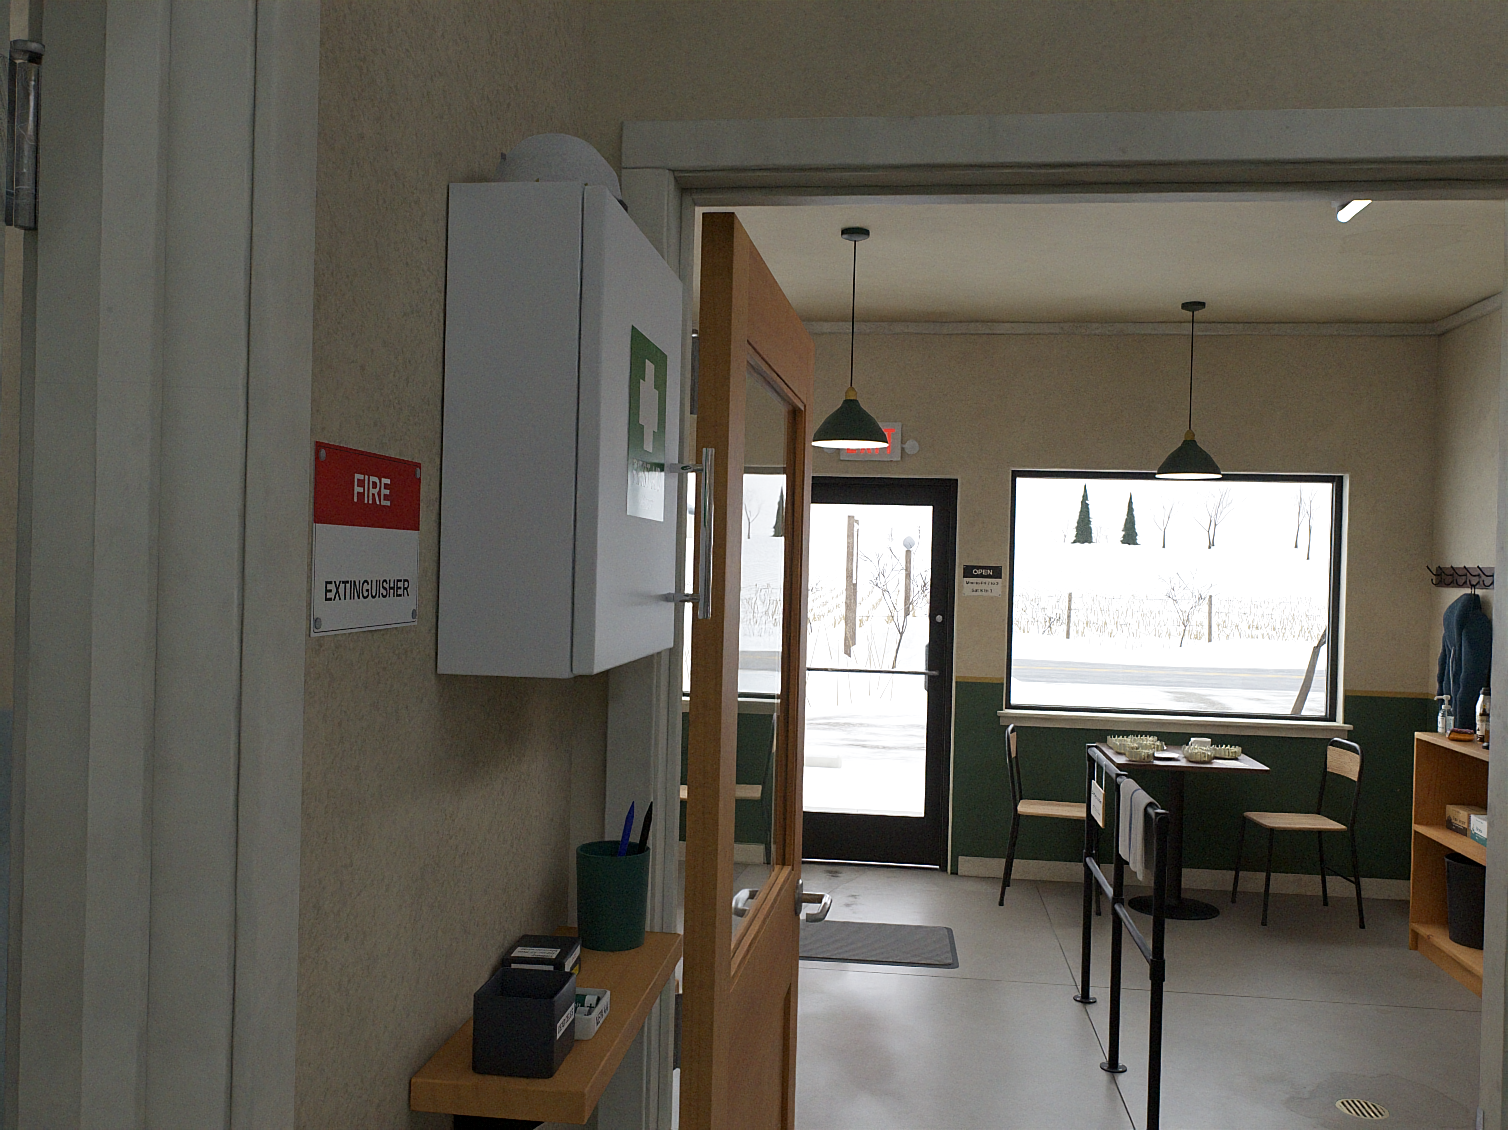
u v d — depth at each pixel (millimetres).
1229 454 6514
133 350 684
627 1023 1078
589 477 972
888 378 6726
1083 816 6020
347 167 812
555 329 973
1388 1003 4838
